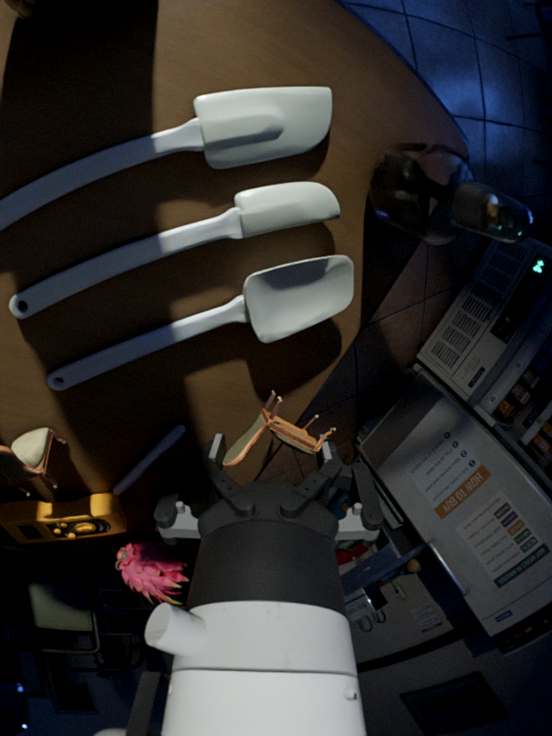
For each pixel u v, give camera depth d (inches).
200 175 6.00
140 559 12.62
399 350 60.95
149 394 9.20
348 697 2.20
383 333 55.55
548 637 31.40
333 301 9.22
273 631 2.87
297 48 4.49
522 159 41.14
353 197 7.83
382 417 66.31
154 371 8.78
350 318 10.72
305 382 11.83
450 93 28.80
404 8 17.74
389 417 63.32
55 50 2.42
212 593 3.58
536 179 46.12
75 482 10.10
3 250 4.73
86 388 8.05
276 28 3.97
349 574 65.17
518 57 23.84
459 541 43.05
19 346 6.27
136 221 6.05
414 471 55.22
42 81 2.81
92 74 3.33
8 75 2.18
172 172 5.69
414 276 49.77
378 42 4.68
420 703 45.73
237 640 2.72
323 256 8.73
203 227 6.52
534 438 43.66
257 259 7.99
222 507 6.43
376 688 60.24
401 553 57.23
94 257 5.90
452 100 29.72
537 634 23.23
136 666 59.13
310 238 8.19
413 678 53.48
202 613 3.27
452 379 53.24
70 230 5.41
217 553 4.37
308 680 2.23
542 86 28.90
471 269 55.18
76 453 9.28
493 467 42.40
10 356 6.26
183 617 2.90
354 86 5.57
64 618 17.48
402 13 18.41
